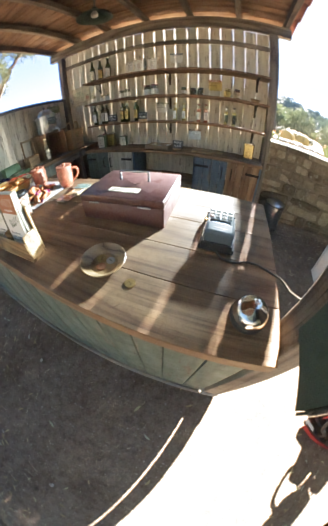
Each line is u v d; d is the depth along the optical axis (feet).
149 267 1.458
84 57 4.695
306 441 1.446
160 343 1.067
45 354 3.487
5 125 4.342
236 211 2.054
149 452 2.035
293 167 5.351
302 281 4.705
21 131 5.149
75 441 2.083
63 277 1.399
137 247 1.635
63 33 3.089
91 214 2.008
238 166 5.291
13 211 1.253
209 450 1.965
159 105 5.739
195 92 4.697
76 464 1.667
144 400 2.873
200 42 3.370
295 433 1.725
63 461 1.656
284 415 2.154
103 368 3.371
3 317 4.091
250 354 0.901
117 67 4.931
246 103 4.261
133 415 2.634
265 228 1.801
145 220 1.821
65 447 1.930
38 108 5.340
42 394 2.747
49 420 2.328
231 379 1.608
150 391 3.013
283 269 5.144
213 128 5.688
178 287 1.307
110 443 2.153
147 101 5.756
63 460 1.676
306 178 5.361
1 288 4.882
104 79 4.852
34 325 4.032
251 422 2.258
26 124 5.207
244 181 5.537
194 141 6.323
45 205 2.406
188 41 3.460
